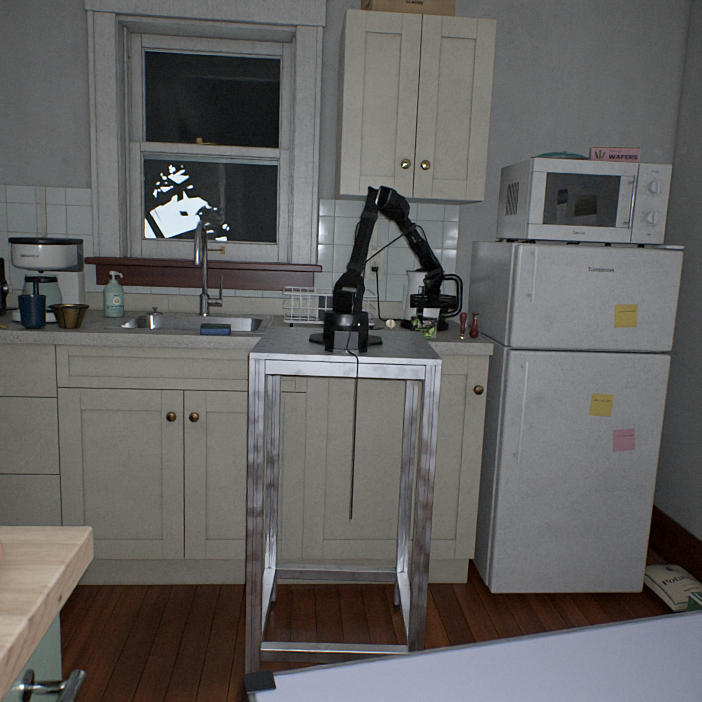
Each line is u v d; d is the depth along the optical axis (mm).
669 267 2154
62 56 2498
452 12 2343
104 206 2584
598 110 2691
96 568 2329
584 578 2322
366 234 1856
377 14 2212
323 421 2231
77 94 2525
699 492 2511
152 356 2148
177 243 2750
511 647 910
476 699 804
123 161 2620
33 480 2186
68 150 2556
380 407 2246
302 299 2709
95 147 2537
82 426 2177
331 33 2560
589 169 2133
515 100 2658
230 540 2277
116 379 2152
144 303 2661
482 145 2313
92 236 2611
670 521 2679
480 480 2466
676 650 918
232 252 2774
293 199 2637
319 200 2664
